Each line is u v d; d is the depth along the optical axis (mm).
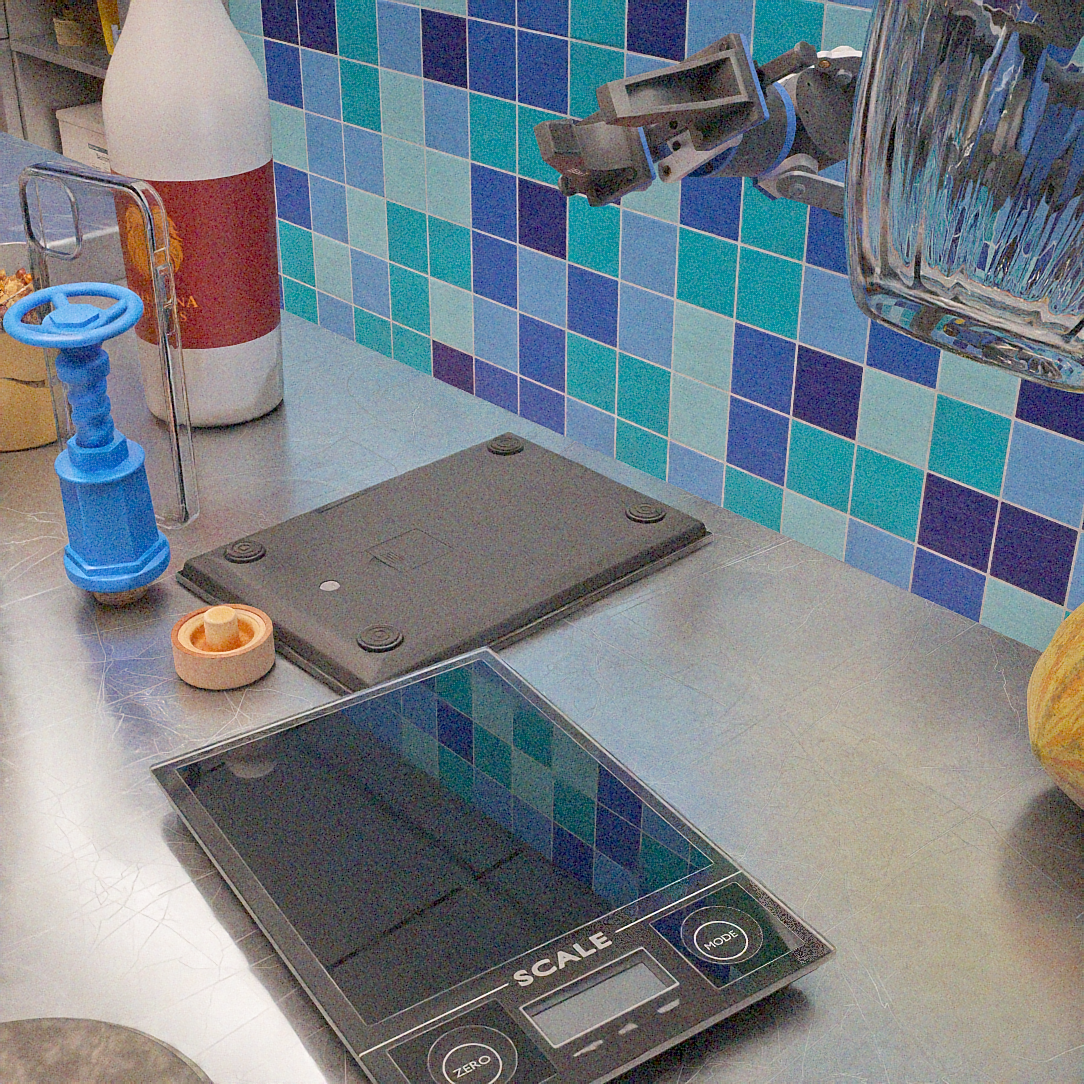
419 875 495
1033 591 1903
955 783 563
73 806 550
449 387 869
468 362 2575
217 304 786
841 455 2055
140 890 512
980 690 614
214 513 740
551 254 2336
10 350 771
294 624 633
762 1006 469
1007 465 1869
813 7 1847
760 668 627
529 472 747
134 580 654
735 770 569
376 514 710
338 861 501
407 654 613
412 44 2404
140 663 629
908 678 621
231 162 756
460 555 678
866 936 495
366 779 538
